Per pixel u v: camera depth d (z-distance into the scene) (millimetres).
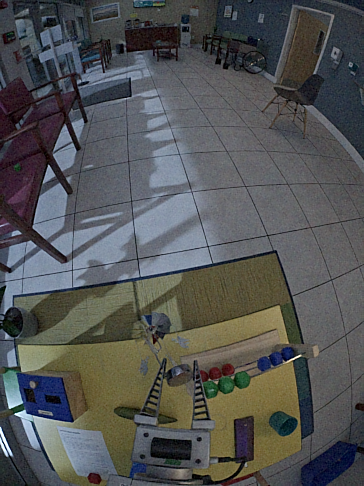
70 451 313
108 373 455
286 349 379
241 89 2309
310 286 1079
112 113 1843
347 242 1226
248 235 1216
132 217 1249
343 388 762
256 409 412
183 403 427
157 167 1442
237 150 1570
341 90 1423
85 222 1229
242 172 1451
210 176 1415
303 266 1136
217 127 1720
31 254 1122
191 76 2472
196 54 3542
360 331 926
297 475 466
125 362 472
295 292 1065
